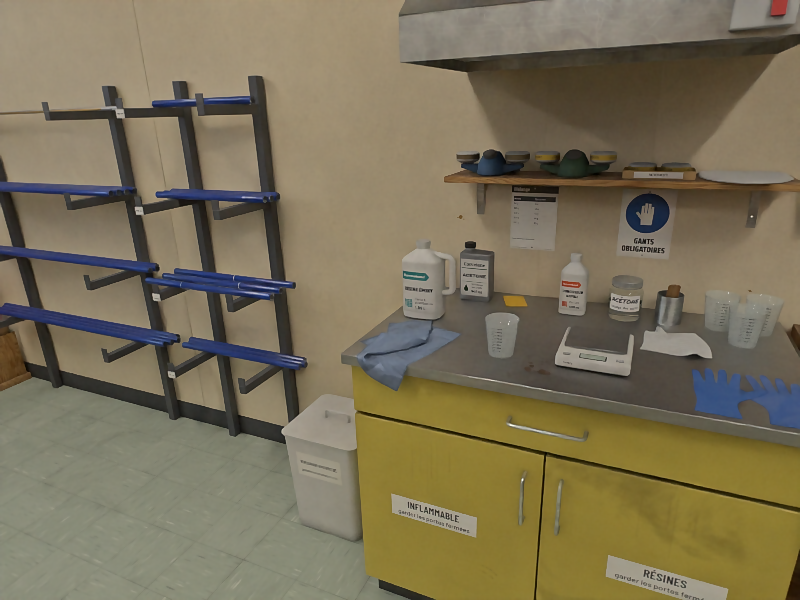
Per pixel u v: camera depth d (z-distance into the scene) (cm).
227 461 249.1
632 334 150.6
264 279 219.8
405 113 183.0
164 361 273.1
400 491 155.5
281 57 195.6
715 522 119.2
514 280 186.1
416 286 162.9
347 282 215.5
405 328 157.5
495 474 139.7
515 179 155.1
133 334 261.4
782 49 131.0
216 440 265.6
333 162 200.6
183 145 221.4
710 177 138.6
